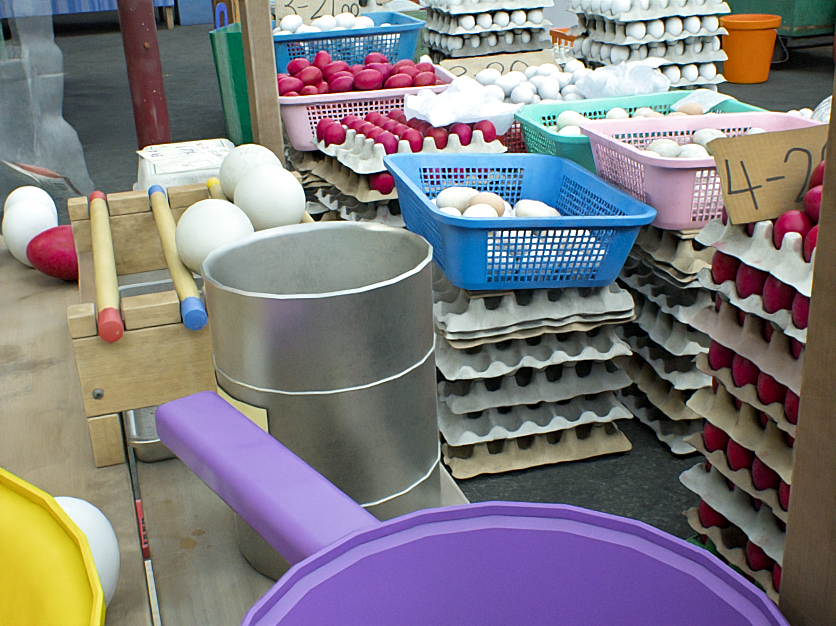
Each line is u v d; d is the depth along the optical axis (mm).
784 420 1081
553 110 1994
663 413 1676
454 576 300
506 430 1530
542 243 1395
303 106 2029
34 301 783
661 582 280
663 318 1585
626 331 1720
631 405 1709
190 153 894
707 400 1249
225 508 499
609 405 1585
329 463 410
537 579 300
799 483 246
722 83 4593
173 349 530
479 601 303
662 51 2364
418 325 413
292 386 397
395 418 414
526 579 300
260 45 898
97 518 405
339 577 281
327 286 480
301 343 390
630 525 286
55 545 318
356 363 397
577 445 1584
